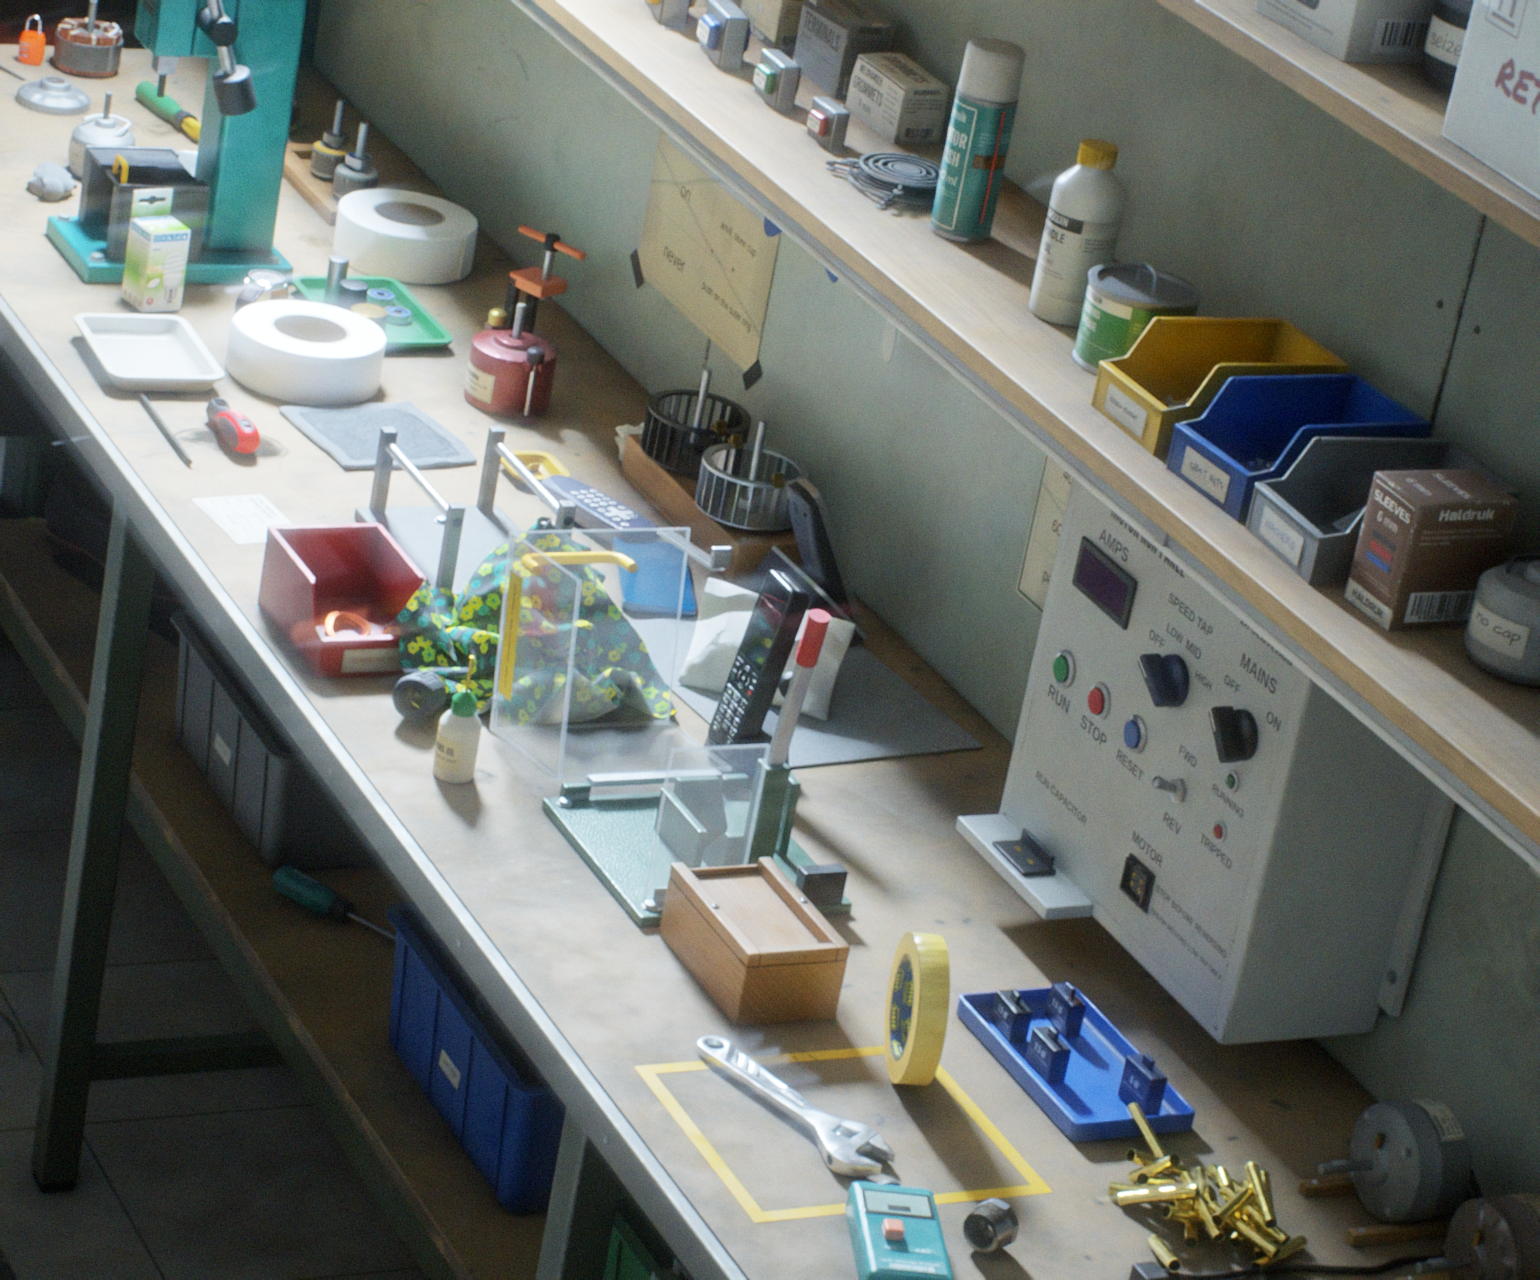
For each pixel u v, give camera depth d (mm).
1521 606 3072
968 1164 3296
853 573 4275
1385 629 3151
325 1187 4720
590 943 3510
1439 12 3107
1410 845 3425
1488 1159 3381
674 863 3520
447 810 3680
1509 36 2948
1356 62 3161
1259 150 3624
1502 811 2938
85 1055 4555
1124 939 3553
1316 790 3357
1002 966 3600
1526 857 2931
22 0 7706
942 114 4029
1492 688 3086
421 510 4228
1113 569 3545
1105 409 3452
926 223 3821
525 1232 4235
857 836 3774
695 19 4278
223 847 4849
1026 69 3955
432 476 4343
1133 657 3528
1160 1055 3508
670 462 4346
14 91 5202
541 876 3601
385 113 5307
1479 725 3021
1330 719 3331
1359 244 3500
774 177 3864
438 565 4059
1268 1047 3554
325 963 4651
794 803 3671
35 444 5674
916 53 4135
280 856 4807
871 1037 3450
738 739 3824
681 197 4587
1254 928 3391
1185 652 3459
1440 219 3403
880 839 3776
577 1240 3418
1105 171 3599
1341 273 3524
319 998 4580
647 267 4665
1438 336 3409
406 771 3734
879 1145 3274
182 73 5380
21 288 4614
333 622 3951
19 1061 4845
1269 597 3180
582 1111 3307
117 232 4664
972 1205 3243
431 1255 4284
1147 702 3511
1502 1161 3365
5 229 4768
